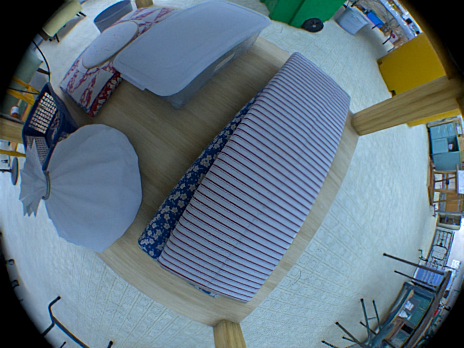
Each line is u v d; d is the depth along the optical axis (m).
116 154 0.195
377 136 0.786
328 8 0.417
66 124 0.178
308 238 0.367
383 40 1.196
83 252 0.469
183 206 0.261
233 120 0.281
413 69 0.453
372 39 1.010
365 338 0.964
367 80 0.810
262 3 0.664
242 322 0.607
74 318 0.355
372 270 0.789
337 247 0.700
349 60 0.780
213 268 0.244
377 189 0.771
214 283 0.246
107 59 0.227
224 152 0.251
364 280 0.772
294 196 0.272
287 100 0.273
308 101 0.282
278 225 0.266
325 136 0.288
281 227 0.267
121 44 0.229
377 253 0.791
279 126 0.267
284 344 0.655
